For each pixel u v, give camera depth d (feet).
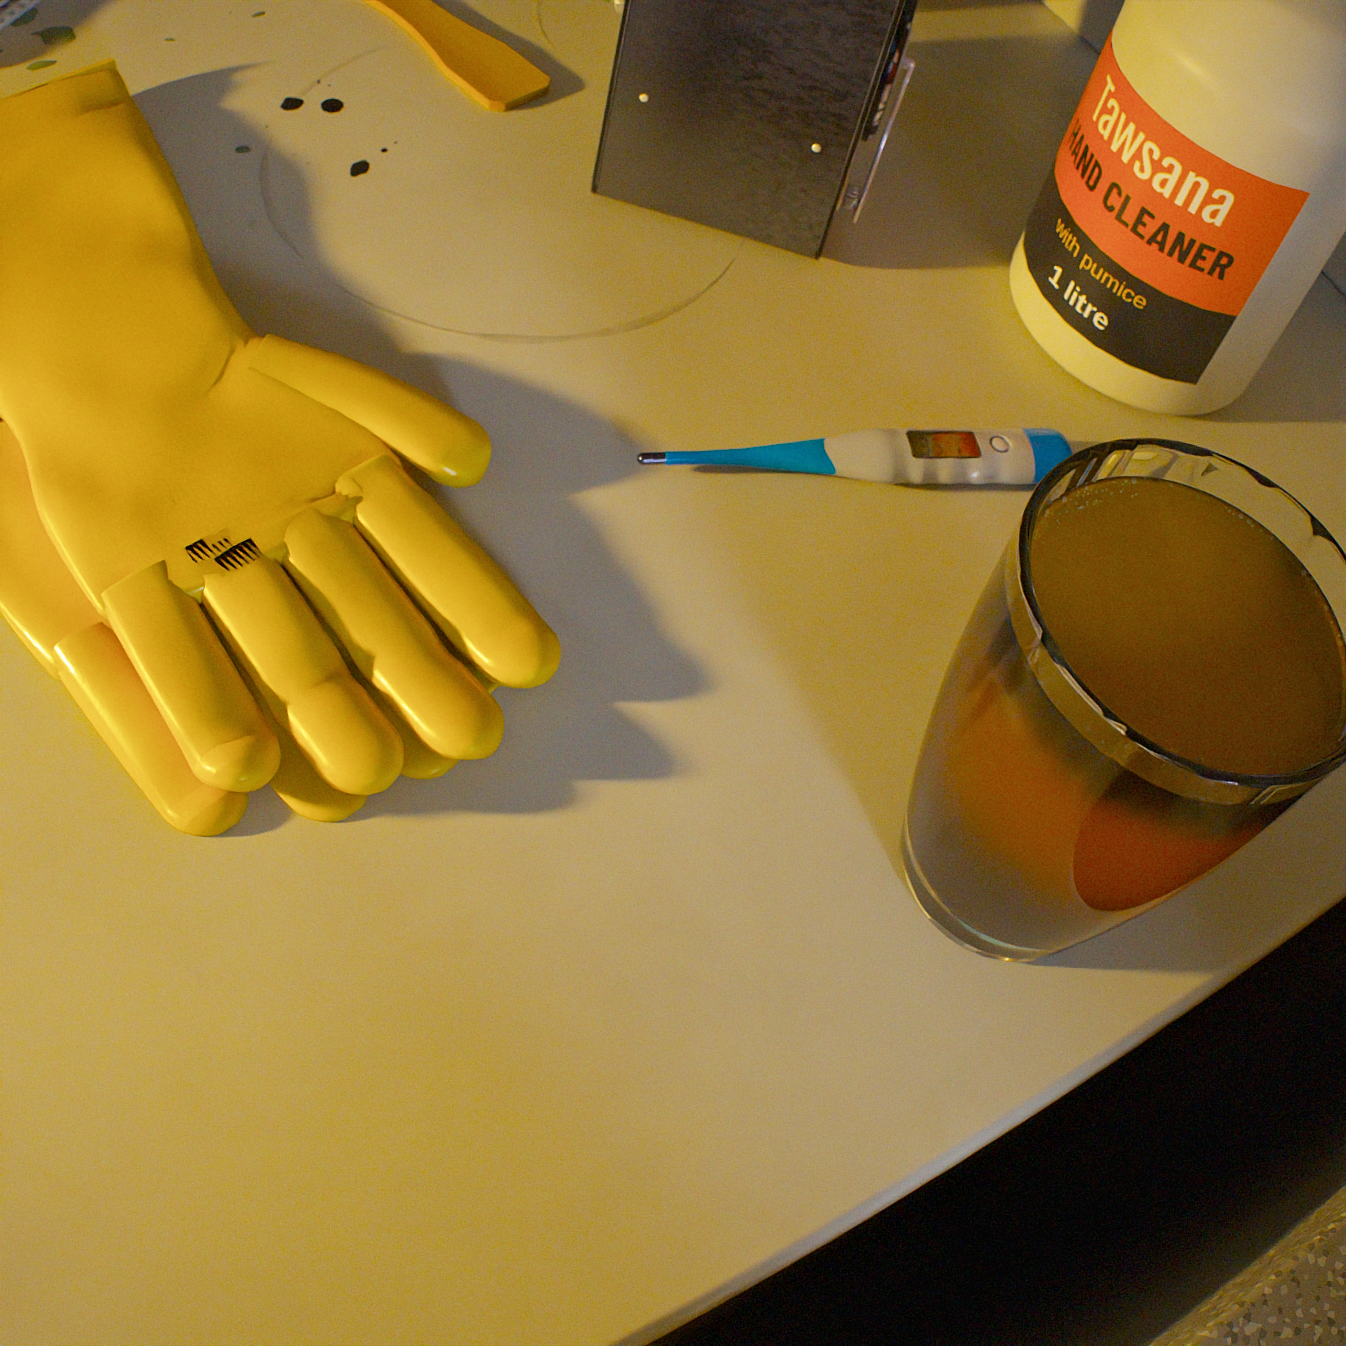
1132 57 1.315
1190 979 1.215
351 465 1.301
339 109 1.632
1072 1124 3.181
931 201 1.708
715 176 1.523
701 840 1.215
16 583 1.224
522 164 1.625
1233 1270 1.228
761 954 1.169
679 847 1.208
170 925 1.099
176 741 1.158
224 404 1.317
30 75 1.602
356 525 1.280
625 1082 1.095
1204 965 1.224
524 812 1.202
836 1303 3.836
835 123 1.432
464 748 1.173
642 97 1.461
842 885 1.213
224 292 1.397
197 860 1.132
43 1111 1.003
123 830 1.134
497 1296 0.993
